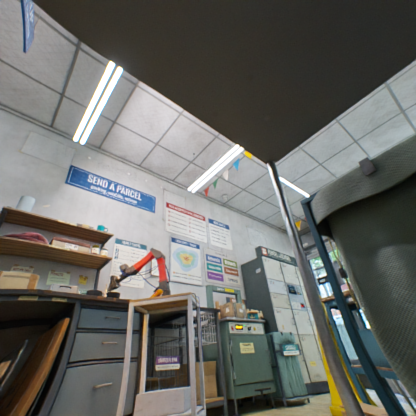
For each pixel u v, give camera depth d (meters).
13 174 2.579
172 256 3.398
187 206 4.125
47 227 2.419
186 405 1.431
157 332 2.755
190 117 3.184
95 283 2.513
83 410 1.549
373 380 0.548
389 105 3.311
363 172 0.686
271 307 3.540
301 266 0.567
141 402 1.431
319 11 0.455
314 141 3.712
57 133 3.152
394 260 0.594
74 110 2.964
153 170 3.917
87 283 2.527
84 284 2.502
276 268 4.044
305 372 3.270
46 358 1.557
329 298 2.207
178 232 3.693
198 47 0.479
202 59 0.498
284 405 2.557
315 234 0.745
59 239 2.260
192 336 1.535
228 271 3.984
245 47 0.486
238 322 2.607
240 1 0.429
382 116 3.442
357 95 0.596
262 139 0.684
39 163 2.812
